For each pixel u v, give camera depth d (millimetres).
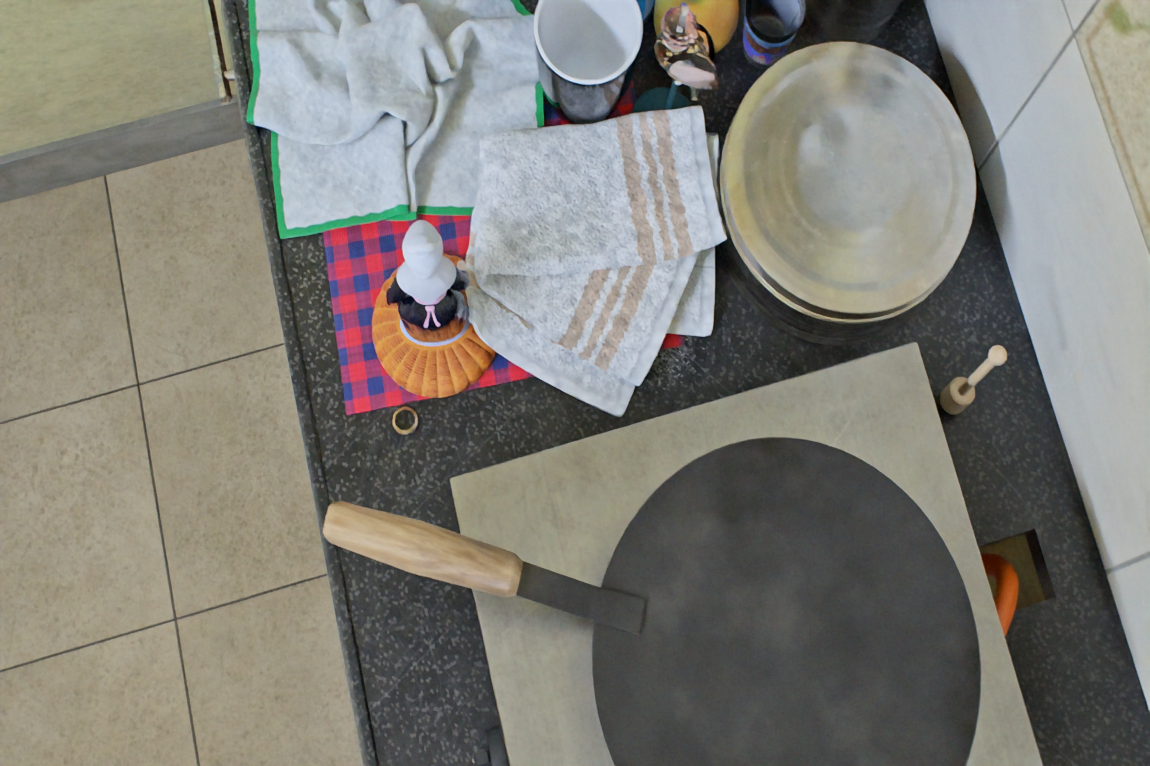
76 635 1801
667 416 955
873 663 874
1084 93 901
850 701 868
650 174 1050
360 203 1065
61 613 1807
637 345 1031
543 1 1006
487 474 942
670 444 950
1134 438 931
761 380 1048
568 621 920
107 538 1832
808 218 992
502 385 1042
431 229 908
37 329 1898
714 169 1043
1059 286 993
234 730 1777
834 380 963
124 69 1749
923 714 866
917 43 1118
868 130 1008
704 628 877
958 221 1000
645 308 1032
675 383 1046
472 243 1046
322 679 1794
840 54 1029
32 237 1930
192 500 1846
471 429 1034
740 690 868
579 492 941
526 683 909
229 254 1930
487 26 1070
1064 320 997
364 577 1006
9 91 1720
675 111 1056
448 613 1001
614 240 1034
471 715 984
